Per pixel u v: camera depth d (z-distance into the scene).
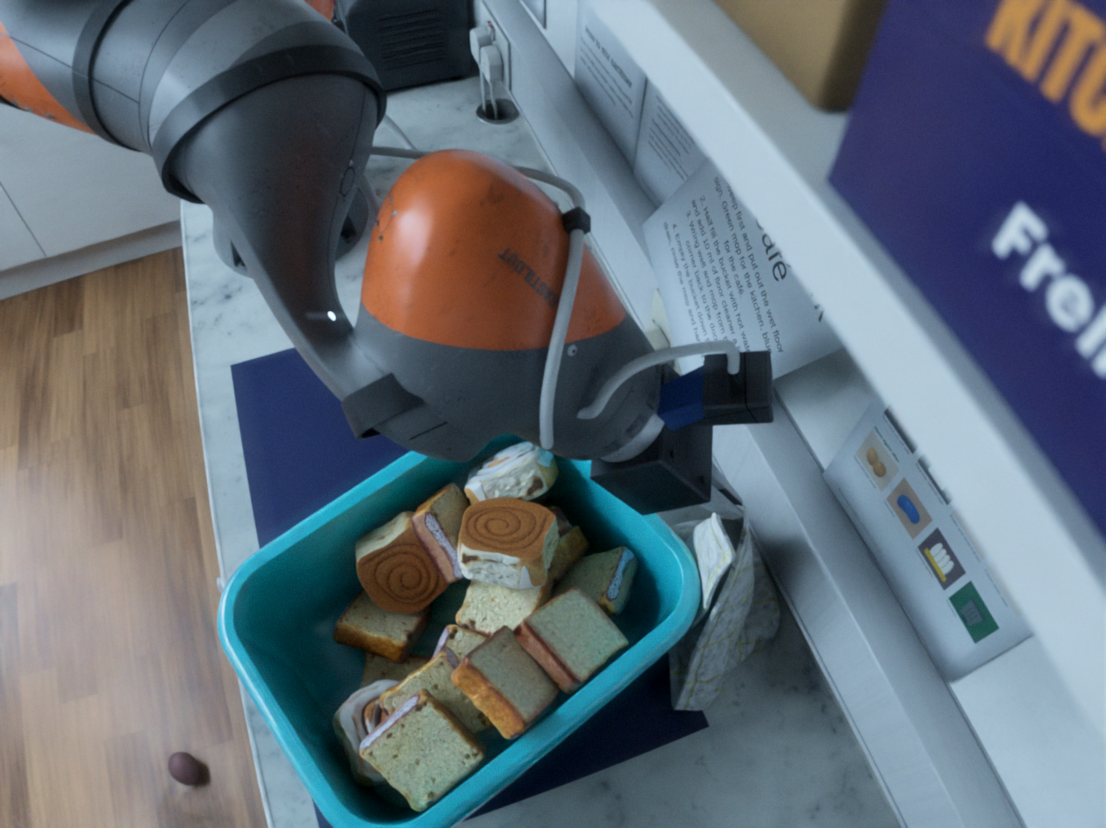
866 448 0.614
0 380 2.028
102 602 1.684
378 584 0.740
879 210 0.124
